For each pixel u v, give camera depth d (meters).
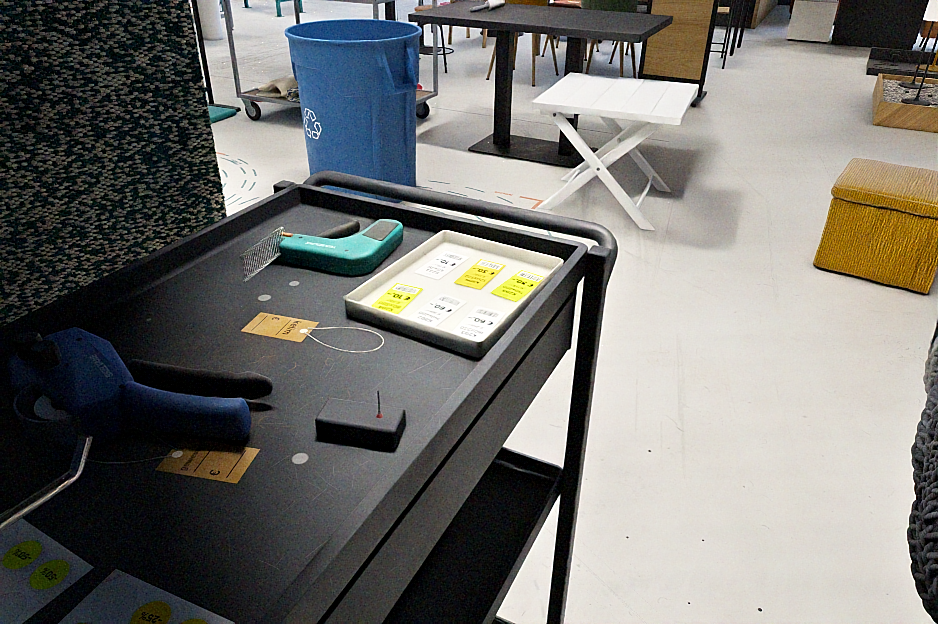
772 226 3.266
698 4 4.979
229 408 0.559
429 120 4.743
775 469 1.871
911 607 1.510
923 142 4.436
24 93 1.329
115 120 1.426
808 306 2.626
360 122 3.152
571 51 3.792
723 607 1.505
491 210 0.950
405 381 0.655
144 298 0.784
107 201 1.489
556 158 4.042
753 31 8.113
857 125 4.756
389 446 0.572
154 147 1.488
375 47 2.977
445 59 5.982
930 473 0.856
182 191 1.557
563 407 2.089
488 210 0.952
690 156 4.142
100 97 1.394
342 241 0.853
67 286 1.524
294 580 0.429
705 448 1.940
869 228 2.711
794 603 1.515
